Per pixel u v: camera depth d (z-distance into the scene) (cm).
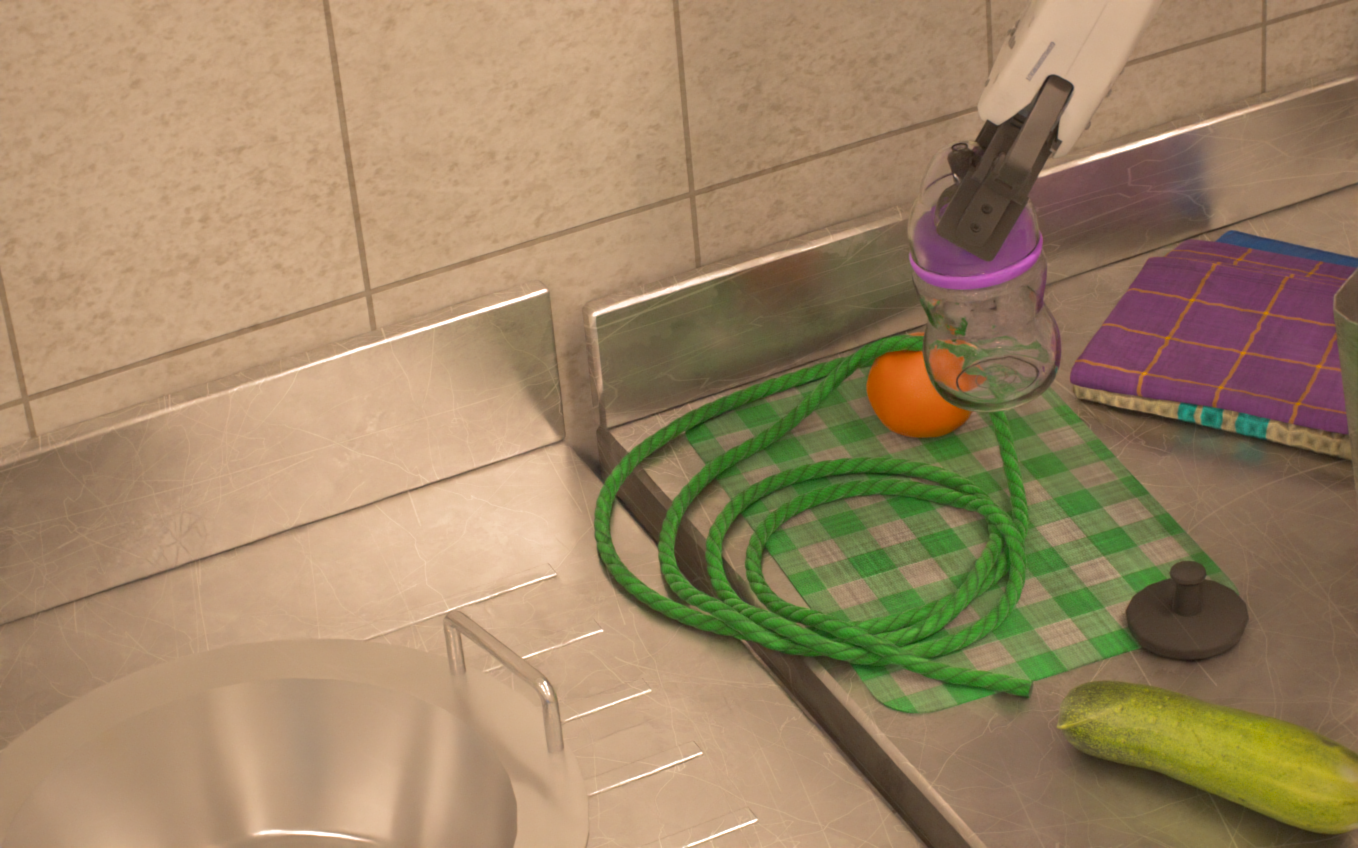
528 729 142.3
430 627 163.1
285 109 161.8
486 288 172.7
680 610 161.2
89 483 164.5
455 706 144.2
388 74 163.6
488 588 165.4
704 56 172.1
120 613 166.3
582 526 170.0
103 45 155.3
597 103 170.4
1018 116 152.6
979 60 180.8
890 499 169.6
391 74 163.7
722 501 171.0
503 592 165.1
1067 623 158.8
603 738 154.0
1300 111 190.7
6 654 163.8
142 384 165.5
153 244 161.9
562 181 171.7
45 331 161.3
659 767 151.4
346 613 164.7
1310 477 168.4
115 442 164.0
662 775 151.1
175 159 160.2
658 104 172.2
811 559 165.4
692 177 175.5
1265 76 191.4
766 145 176.8
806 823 147.2
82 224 159.5
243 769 147.8
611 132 171.7
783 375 179.7
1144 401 174.2
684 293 175.9
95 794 144.2
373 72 163.2
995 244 148.7
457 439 174.0
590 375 176.8
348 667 147.4
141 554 168.0
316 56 161.2
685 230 177.0
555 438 177.1
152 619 165.6
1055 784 148.1
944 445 173.8
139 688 147.2
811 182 179.4
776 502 170.3
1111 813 145.9
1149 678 154.5
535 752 140.8
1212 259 186.0
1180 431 173.3
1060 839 144.7
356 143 164.7
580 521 170.4
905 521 167.7
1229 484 168.5
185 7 156.5
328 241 166.7
